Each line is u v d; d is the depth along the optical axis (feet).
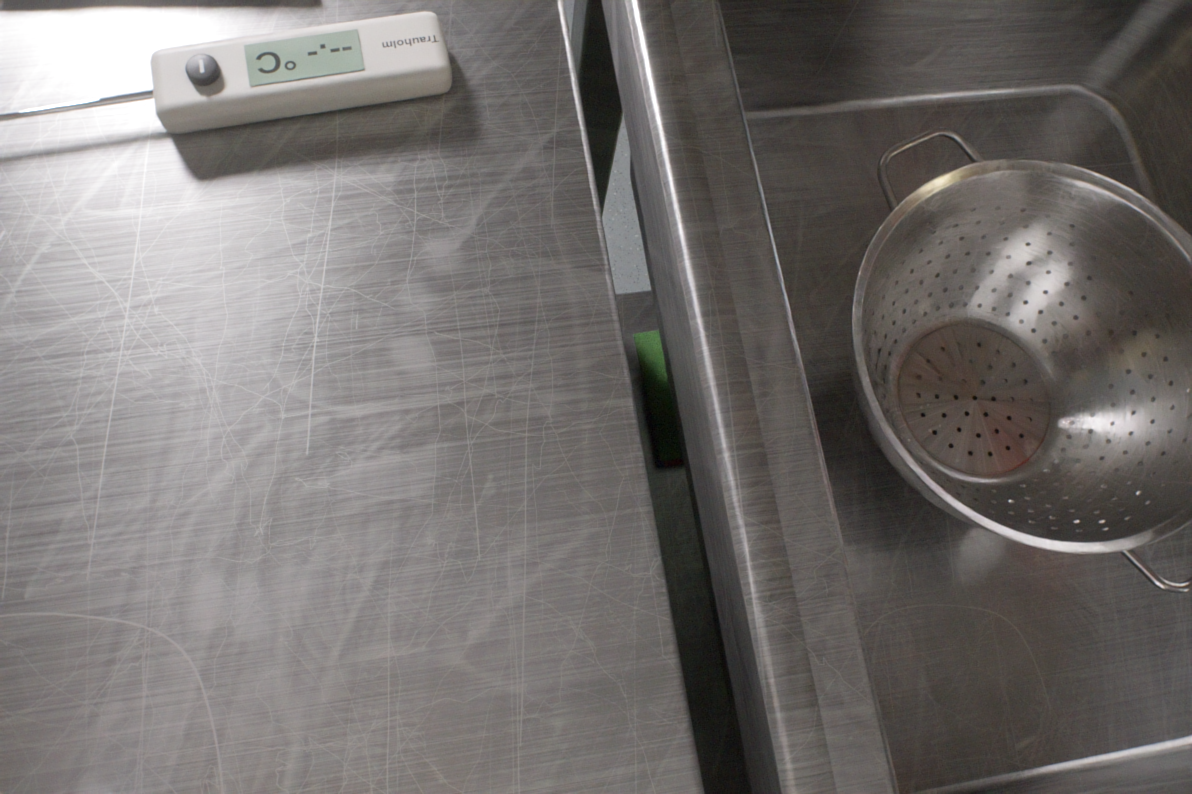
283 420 1.228
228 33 1.380
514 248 1.325
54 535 1.161
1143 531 1.757
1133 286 2.057
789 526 1.150
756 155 2.361
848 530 2.114
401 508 1.210
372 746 1.127
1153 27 2.271
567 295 1.312
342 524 1.197
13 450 1.185
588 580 1.206
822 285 2.277
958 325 2.207
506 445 1.245
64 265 1.259
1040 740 2.022
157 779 1.095
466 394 1.260
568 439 1.255
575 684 1.169
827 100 2.399
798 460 1.175
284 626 1.156
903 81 2.373
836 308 2.263
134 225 1.283
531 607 1.190
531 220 1.339
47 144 1.305
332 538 1.191
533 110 1.389
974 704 2.031
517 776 1.133
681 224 1.246
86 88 1.335
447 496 1.220
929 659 2.049
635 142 1.403
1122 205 1.962
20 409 1.200
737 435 1.171
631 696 1.171
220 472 1.201
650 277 2.212
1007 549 2.135
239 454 1.210
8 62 1.335
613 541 1.223
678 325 1.280
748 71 2.238
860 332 1.812
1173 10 2.213
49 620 1.133
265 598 1.164
